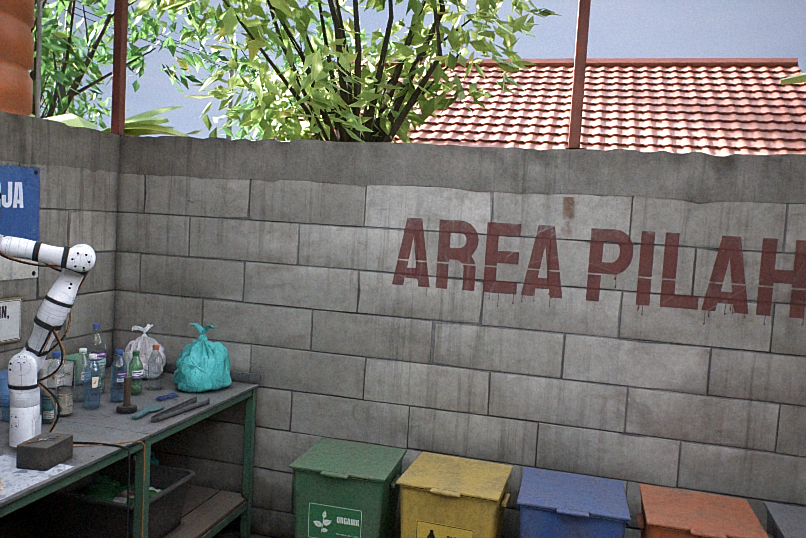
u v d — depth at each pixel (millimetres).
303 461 2936
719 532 2469
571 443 3114
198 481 3623
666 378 2996
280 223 3428
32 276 3122
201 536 3076
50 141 3173
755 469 2922
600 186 3024
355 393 3369
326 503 2868
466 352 3217
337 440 3240
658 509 2645
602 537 2586
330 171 3342
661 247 2974
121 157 3639
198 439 3609
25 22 3346
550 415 3132
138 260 3648
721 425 2949
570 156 3050
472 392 3220
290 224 3415
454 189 3193
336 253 3358
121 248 3672
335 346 3385
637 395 3031
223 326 3538
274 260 3446
